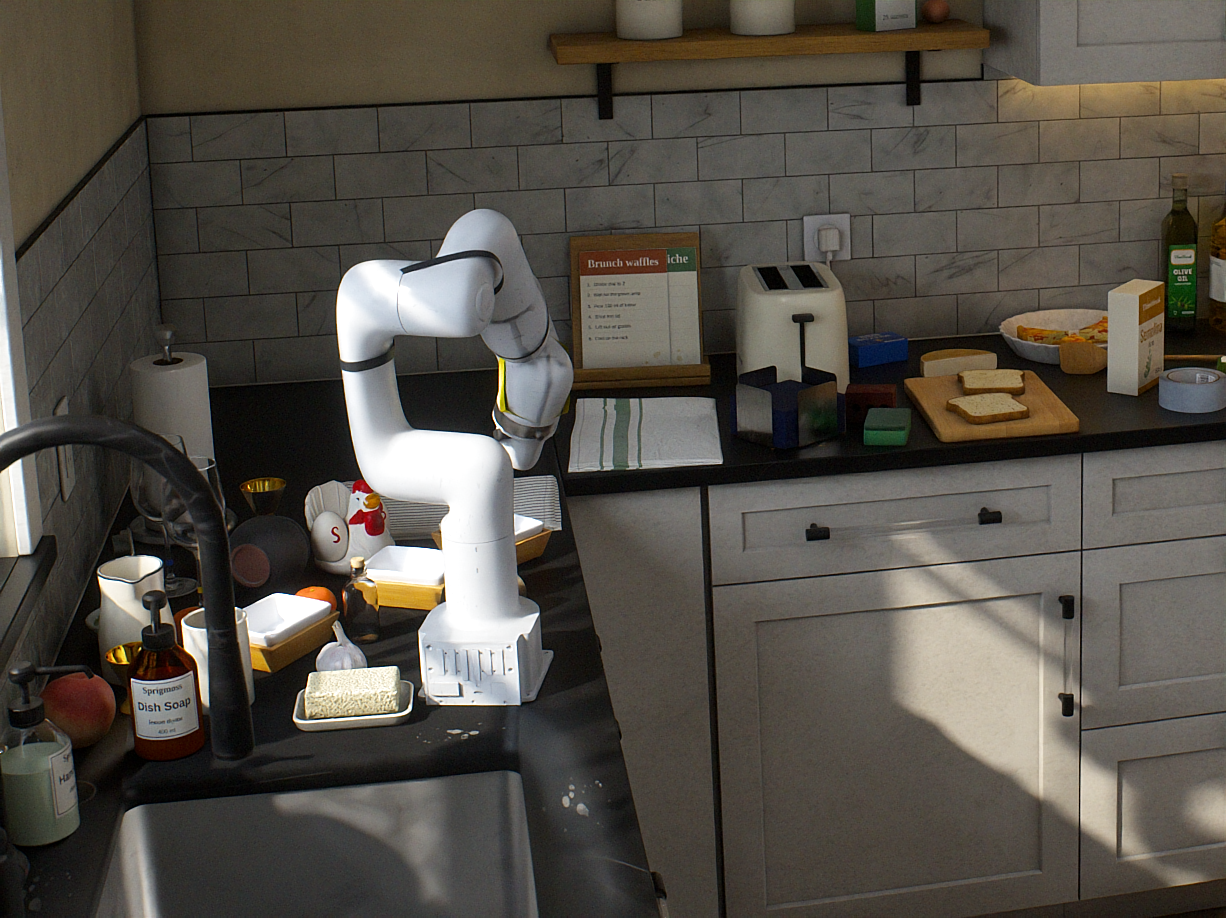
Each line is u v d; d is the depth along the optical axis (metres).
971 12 3.651
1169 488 3.236
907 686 3.179
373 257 3.446
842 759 3.172
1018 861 3.282
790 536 3.088
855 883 3.215
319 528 2.546
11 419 2.151
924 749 3.205
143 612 2.217
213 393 3.377
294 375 3.445
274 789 2.044
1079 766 3.282
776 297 3.257
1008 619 3.204
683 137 3.551
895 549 3.128
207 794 2.027
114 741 2.087
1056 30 3.329
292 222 3.402
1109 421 3.218
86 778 2.002
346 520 2.581
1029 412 3.201
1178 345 3.666
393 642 2.358
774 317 3.254
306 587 2.525
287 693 2.214
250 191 3.376
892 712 3.180
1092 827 3.298
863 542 3.113
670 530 3.033
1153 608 3.265
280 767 2.042
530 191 3.497
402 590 2.444
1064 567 3.205
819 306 3.268
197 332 3.391
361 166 3.416
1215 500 3.261
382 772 2.071
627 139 3.525
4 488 2.165
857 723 3.168
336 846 2.072
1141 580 3.244
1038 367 3.531
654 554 3.032
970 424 3.141
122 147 3.048
